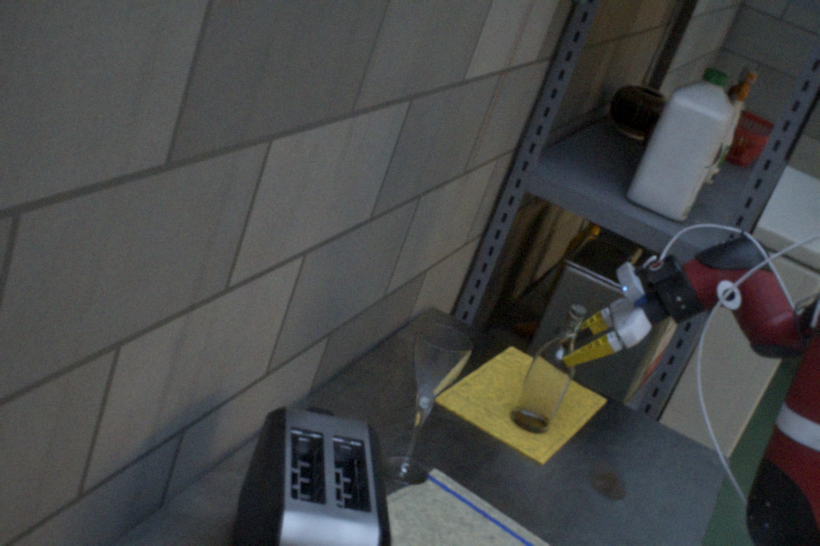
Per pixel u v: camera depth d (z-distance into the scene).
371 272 1.798
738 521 3.709
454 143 1.890
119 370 1.166
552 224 3.098
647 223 2.235
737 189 2.748
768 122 3.202
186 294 1.227
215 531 1.400
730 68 4.890
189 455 1.449
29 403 1.034
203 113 1.081
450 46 1.646
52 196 0.920
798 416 1.403
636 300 1.807
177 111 1.036
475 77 1.828
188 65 1.017
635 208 2.302
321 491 1.270
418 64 1.559
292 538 1.169
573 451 1.885
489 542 1.565
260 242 1.345
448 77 1.703
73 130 0.905
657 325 2.359
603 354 1.802
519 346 2.810
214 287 1.285
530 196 2.657
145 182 1.042
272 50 1.151
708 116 2.223
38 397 1.044
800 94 2.057
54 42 0.834
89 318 1.063
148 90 0.977
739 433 3.852
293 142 1.300
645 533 1.731
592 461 1.876
